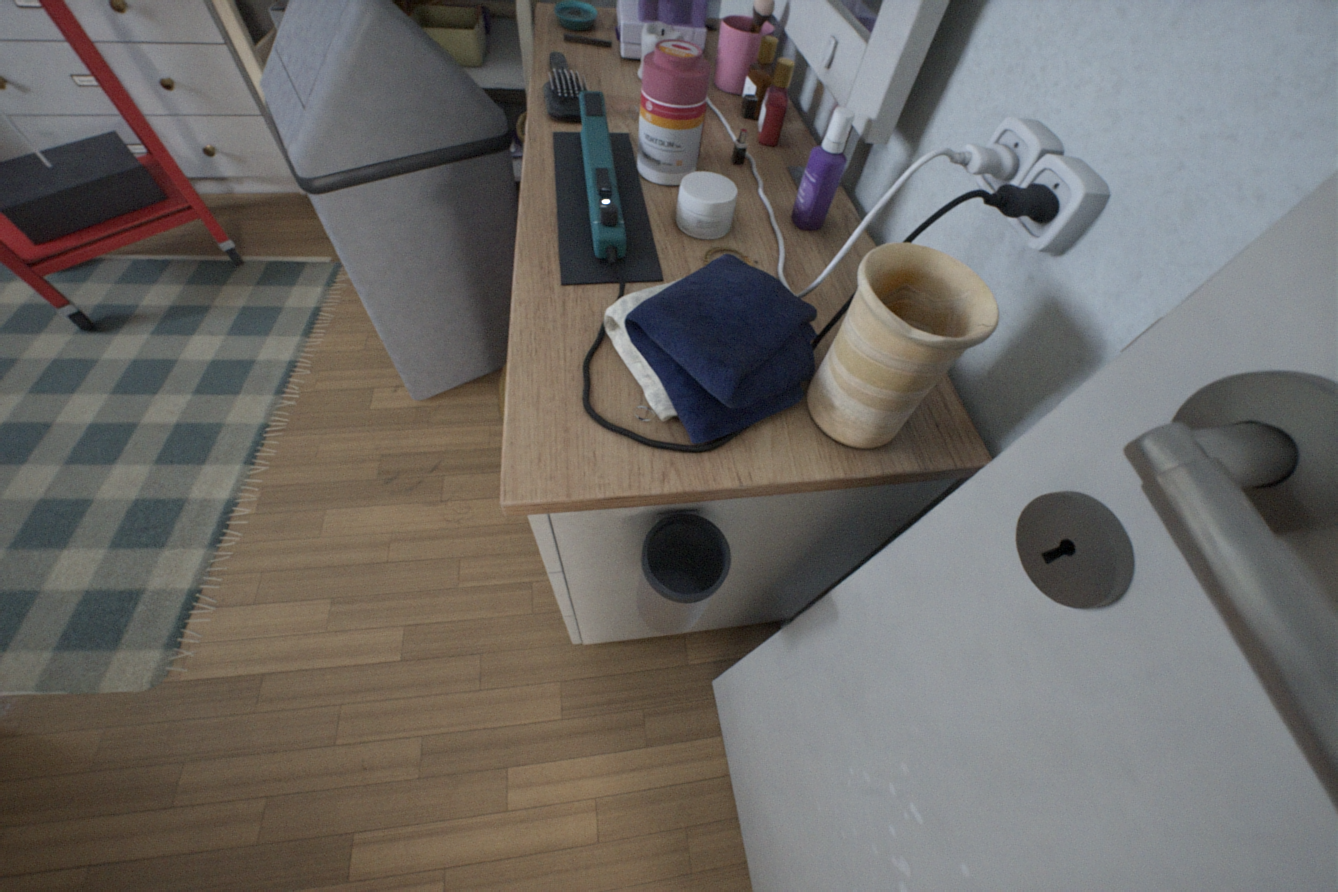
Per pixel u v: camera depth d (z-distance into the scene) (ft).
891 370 1.207
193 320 4.432
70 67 4.210
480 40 4.763
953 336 1.267
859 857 1.443
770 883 2.364
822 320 1.783
